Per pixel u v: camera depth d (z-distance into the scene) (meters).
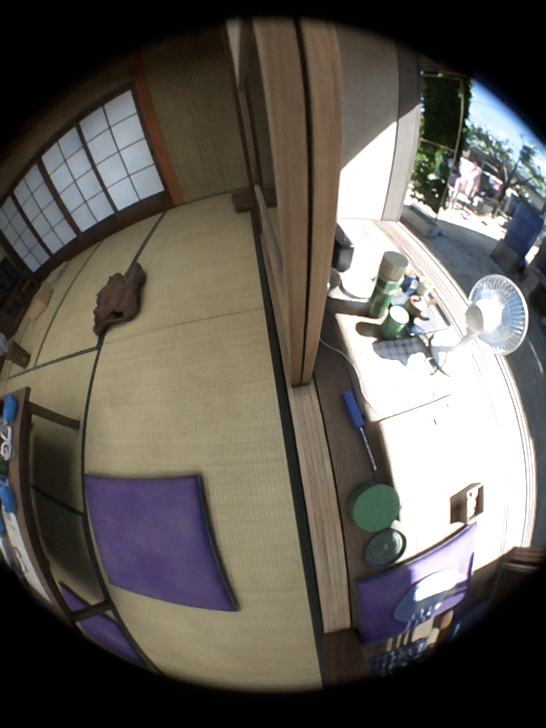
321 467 0.527
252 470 0.538
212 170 1.395
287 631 0.221
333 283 0.834
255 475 0.531
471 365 0.602
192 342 0.772
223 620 0.253
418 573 0.258
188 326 0.814
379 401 0.595
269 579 0.358
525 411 0.758
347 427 0.572
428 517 0.387
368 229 1.083
